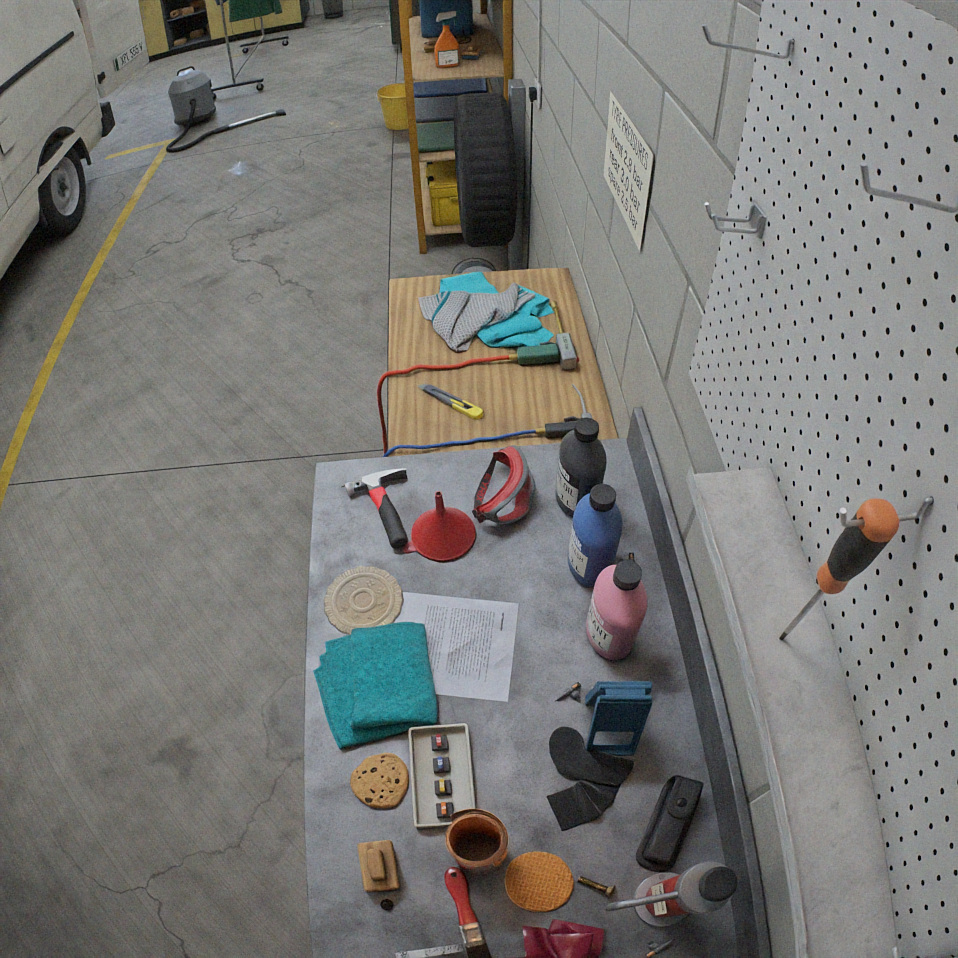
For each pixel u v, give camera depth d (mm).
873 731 516
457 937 836
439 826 933
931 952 350
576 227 1763
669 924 825
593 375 1652
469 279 1872
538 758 1010
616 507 1116
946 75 321
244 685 2005
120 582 2223
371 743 1028
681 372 1074
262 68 5423
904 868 425
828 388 585
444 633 1144
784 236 627
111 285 3325
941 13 324
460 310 1772
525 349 1663
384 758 1002
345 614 1165
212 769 1833
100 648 2063
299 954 1493
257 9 5263
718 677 980
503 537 1259
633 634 1033
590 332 1737
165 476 2511
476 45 2913
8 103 2645
